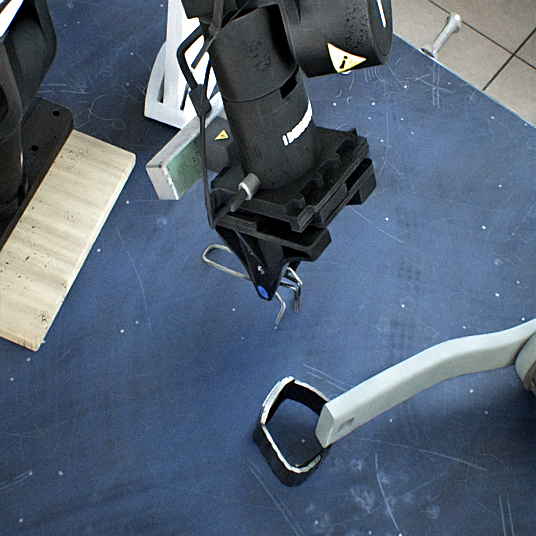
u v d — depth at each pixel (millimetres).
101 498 737
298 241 734
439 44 1157
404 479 777
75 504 732
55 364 797
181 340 824
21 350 800
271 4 683
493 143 1004
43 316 808
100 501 735
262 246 796
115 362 805
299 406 802
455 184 965
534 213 956
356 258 897
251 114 717
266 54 699
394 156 977
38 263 838
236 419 789
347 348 840
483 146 1000
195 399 794
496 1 2522
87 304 833
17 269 831
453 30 1171
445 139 999
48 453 752
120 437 767
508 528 764
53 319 818
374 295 876
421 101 1027
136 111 968
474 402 825
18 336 796
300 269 882
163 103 953
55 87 973
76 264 842
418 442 797
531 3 2534
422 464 786
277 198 732
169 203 907
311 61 686
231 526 737
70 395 783
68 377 791
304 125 733
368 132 991
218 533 732
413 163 975
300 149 734
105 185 896
